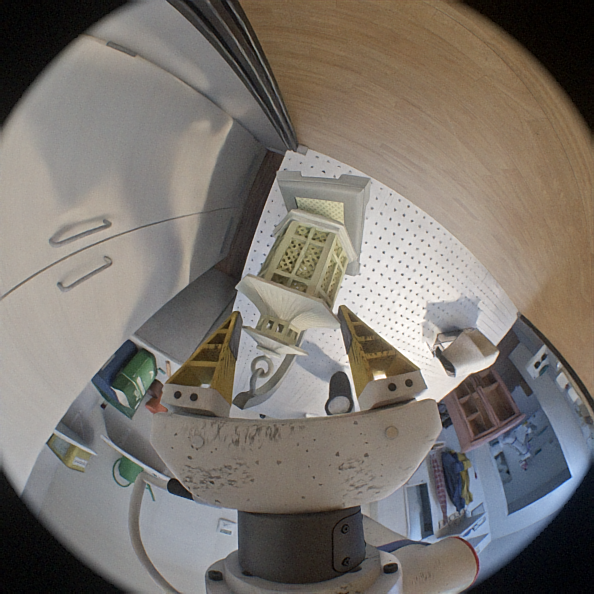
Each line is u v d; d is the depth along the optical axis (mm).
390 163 206
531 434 1002
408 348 542
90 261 251
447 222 299
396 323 500
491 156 59
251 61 56
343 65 57
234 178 779
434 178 165
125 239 344
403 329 508
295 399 731
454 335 500
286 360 199
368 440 56
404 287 446
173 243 584
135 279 448
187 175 458
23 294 87
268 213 398
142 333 659
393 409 65
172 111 237
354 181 127
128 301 444
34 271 107
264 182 1043
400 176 234
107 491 271
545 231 59
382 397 76
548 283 102
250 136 653
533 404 1326
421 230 370
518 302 330
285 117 174
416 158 147
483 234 201
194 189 539
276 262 132
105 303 341
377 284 451
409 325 499
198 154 441
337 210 154
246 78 79
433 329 497
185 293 992
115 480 334
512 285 271
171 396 77
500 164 58
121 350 573
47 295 148
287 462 52
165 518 345
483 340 401
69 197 136
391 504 749
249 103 323
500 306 421
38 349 126
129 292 437
